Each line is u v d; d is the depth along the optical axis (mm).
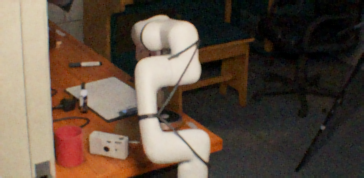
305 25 4492
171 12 4577
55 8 4476
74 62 2662
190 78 1743
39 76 1521
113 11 4165
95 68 2610
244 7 5158
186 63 1728
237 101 4534
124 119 2208
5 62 1445
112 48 4414
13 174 1559
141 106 1700
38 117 1558
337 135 4112
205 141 1721
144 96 1694
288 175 3653
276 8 4916
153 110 1691
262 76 4958
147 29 1833
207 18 4775
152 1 4458
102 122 2182
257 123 4236
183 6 4617
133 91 2408
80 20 4622
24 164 1567
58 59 2687
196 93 4634
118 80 2496
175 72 1722
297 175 3655
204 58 4123
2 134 1504
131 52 4512
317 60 5311
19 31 1438
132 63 4549
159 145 1680
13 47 1443
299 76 4524
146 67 1707
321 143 4009
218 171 3674
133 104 2307
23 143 1545
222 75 4424
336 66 5205
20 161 1558
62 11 4515
